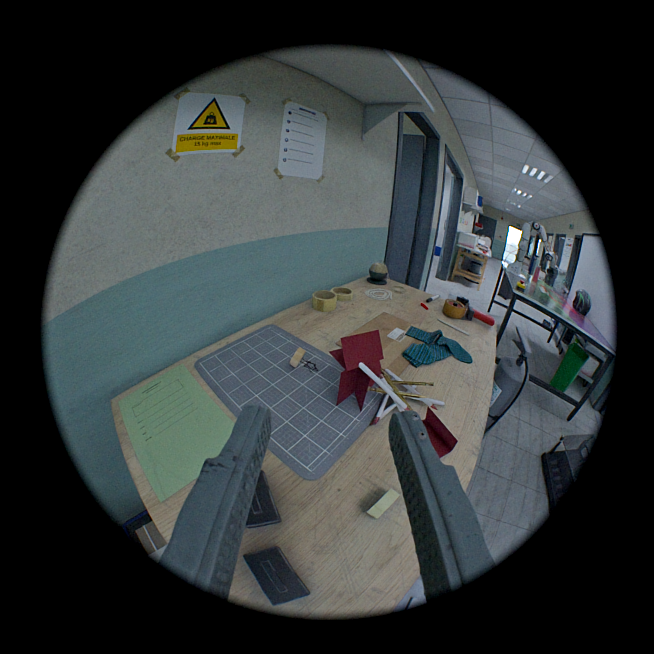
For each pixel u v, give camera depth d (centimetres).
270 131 46.5
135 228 33.3
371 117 67.0
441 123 136.2
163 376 48.9
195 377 50.9
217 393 47.4
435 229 217.0
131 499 44.8
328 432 42.1
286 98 41.4
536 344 220.7
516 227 767.4
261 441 7.9
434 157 155.3
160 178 32.0
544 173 161.6
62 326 22.8
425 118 106.8
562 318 100.0
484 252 345.5
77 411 28.2
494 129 130.5
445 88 92.2
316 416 45.3
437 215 207.7
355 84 44.9
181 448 33.7
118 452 41.3
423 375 58.0
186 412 41.4
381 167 96.3
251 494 6.0
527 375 78.2
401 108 60.5
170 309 49.8
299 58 27.7
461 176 266.1
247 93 32.4
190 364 54.6
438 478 5.4
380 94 50.7
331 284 104.6
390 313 87.3
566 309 119.7
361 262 118.2
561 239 333.0
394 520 26.6
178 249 45.4
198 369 53.1
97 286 29.8
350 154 75.9
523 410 129.7
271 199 60.8
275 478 32.9
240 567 17.1
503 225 815.5
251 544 21.4
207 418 41.3
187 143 31.6
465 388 53.7
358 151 78.3
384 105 59.9
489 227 852.3
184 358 56.2
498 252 898.2
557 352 206.6
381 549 22.0
